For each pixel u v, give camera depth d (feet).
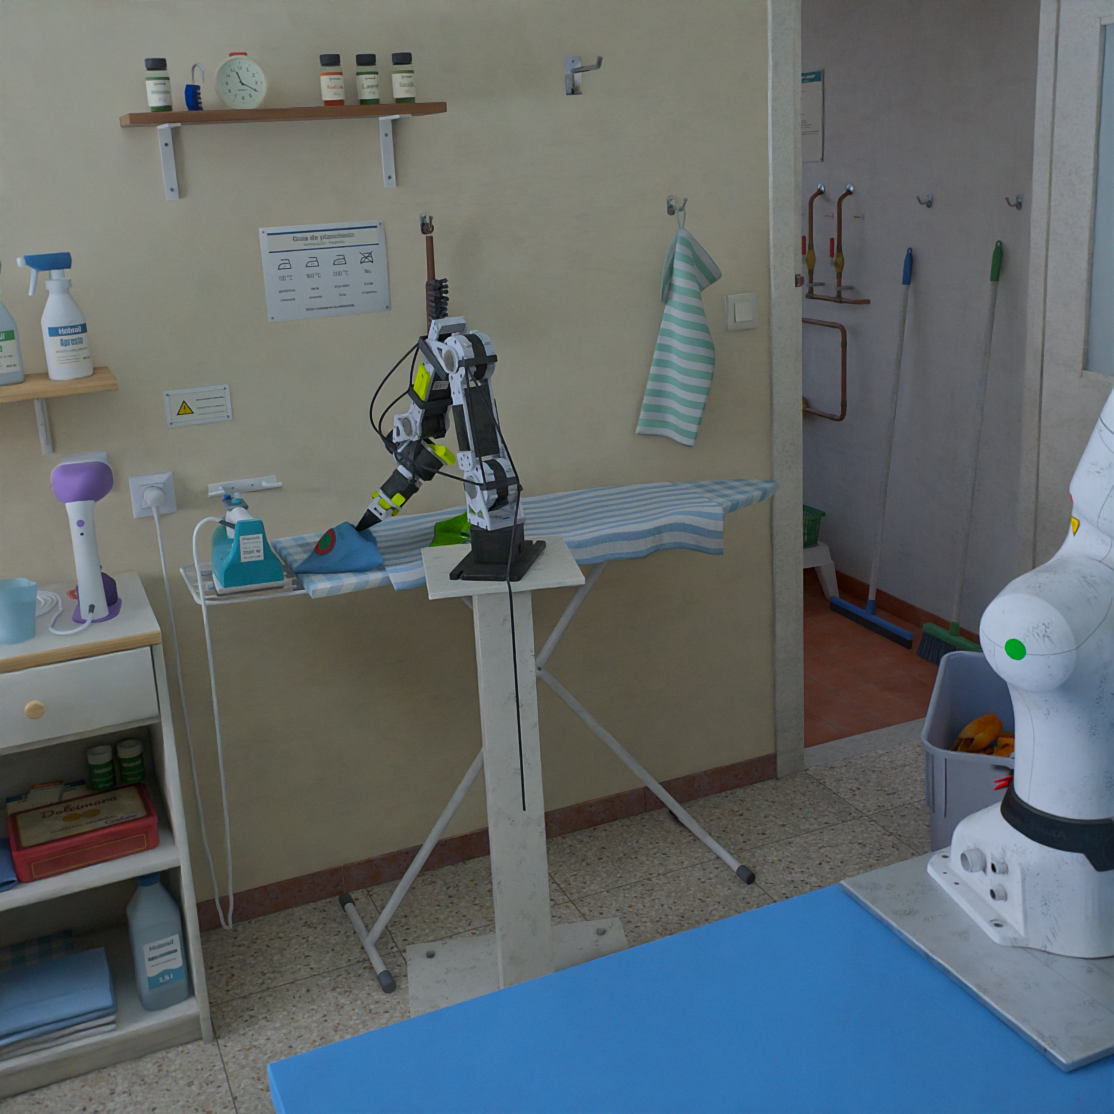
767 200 10.106
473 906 9.605
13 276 8.102
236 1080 7.934
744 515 10.626
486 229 9.252
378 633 9.562
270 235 8.656
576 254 9.565
